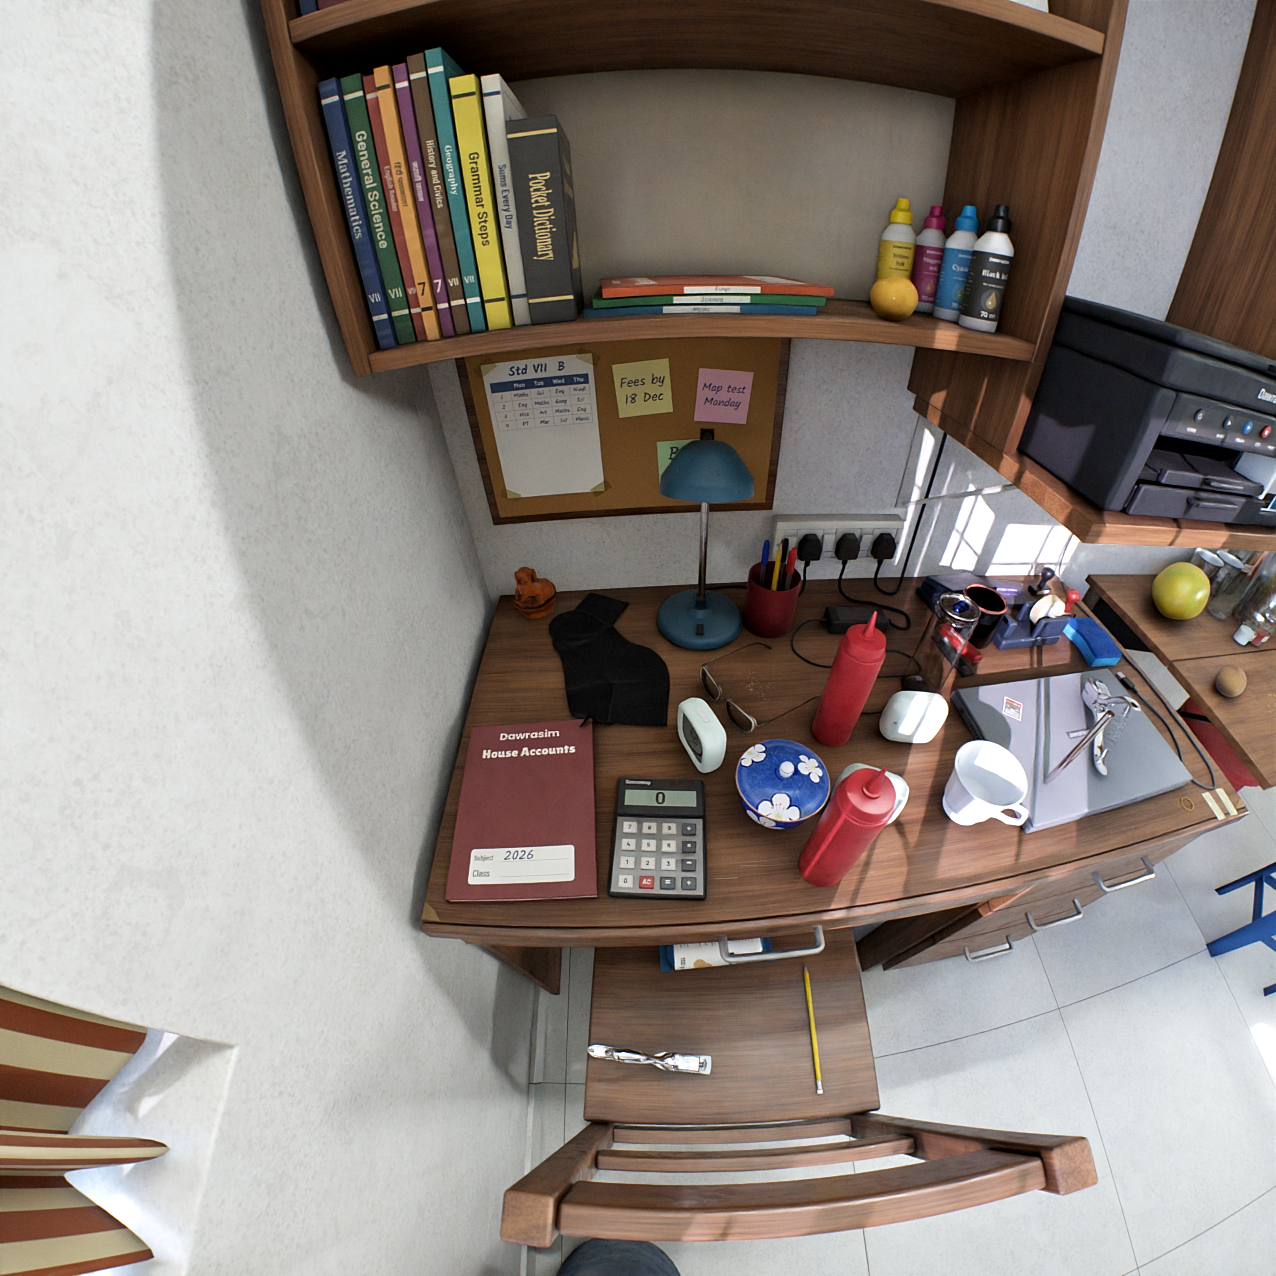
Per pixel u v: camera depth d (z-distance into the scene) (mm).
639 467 698
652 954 687
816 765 509
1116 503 333
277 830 302
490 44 270
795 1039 577
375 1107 336
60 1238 87
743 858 505
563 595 861
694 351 581
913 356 582
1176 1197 455
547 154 289
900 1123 389
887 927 877
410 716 540
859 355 588
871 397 629
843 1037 570
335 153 271
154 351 197
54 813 146
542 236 334
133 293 175
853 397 630
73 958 138
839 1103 505
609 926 461
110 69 114
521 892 475
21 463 133
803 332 376
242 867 262
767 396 622
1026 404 403
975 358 455
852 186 434
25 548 139
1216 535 333
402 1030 415
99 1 91
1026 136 284
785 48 294
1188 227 385
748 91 369
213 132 193
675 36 281
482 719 667
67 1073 149
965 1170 209
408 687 540
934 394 550
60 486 154
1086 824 473
